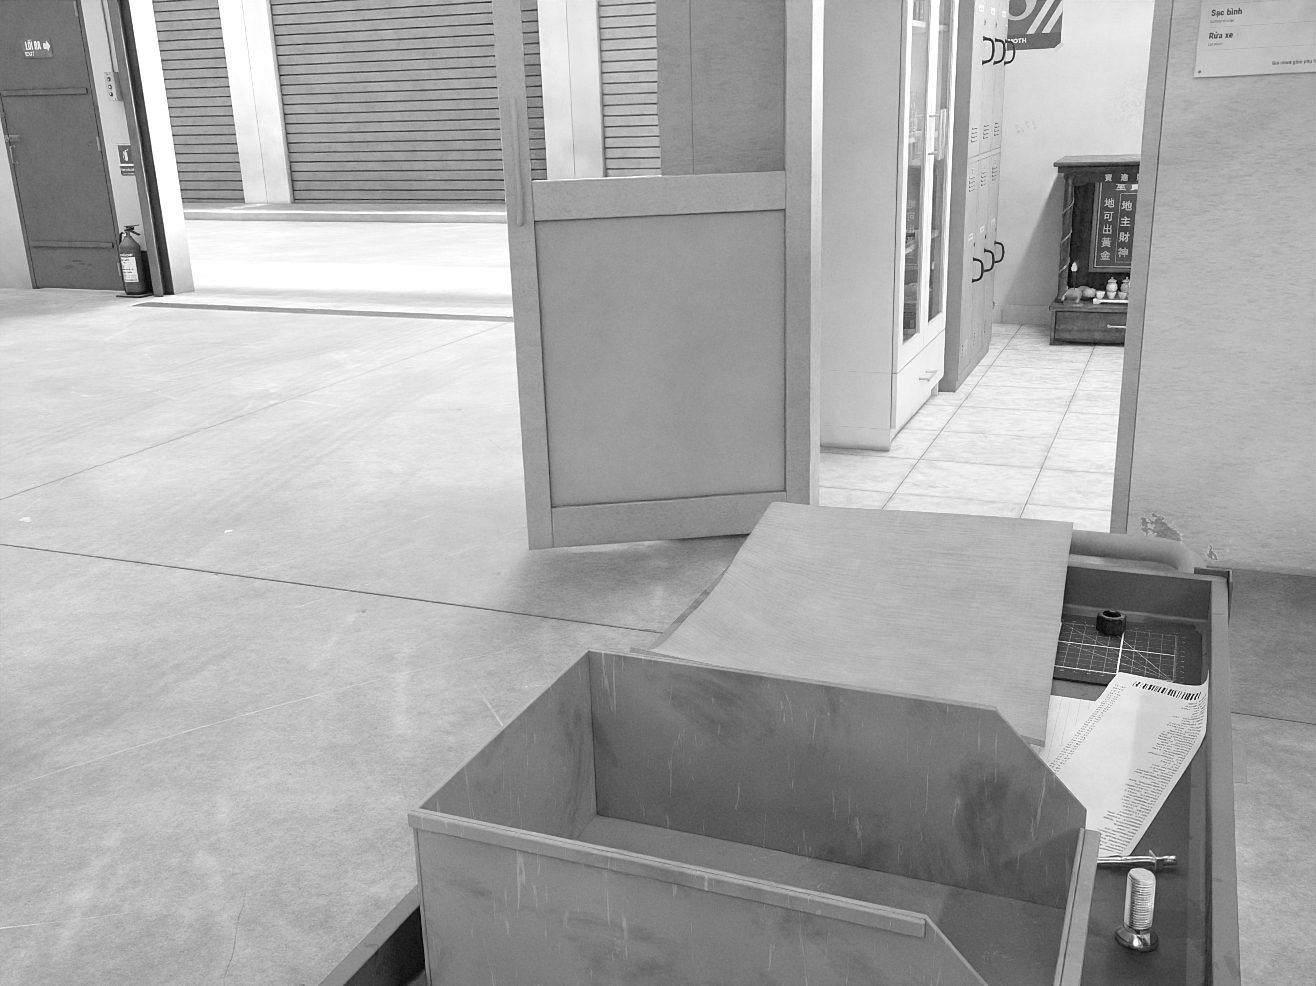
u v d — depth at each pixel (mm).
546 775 756
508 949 625
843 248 4349
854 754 744
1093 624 1097
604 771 818
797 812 771
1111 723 932
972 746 714
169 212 8802
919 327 4707
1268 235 3072
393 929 667
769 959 566
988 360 5905
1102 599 1129
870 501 3960
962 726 713
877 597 1130
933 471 4244
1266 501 3244
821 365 4498
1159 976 672
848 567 1170
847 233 4329
